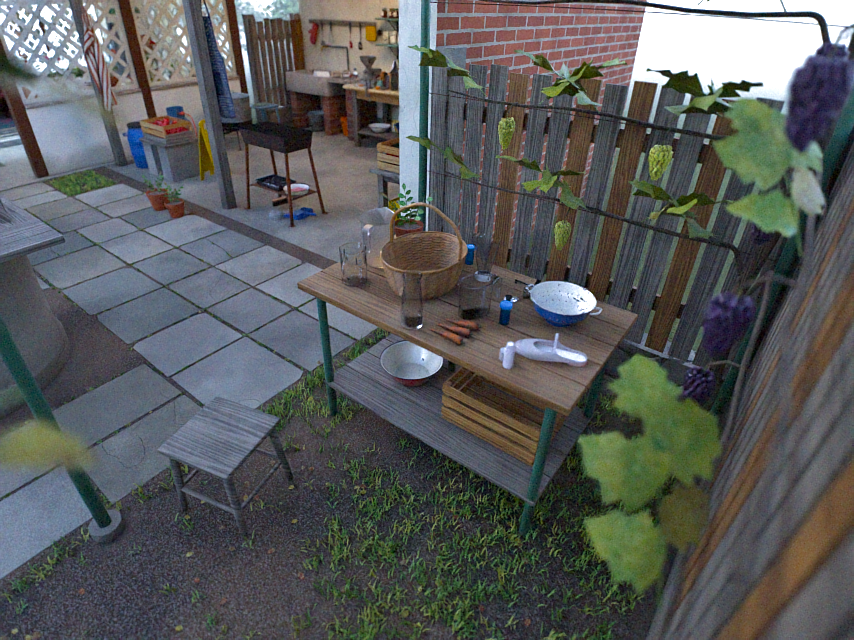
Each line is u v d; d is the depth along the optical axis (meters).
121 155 5.760
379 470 2.143
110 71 5.655
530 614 1.661
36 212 4.565
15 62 0.360
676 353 2.387
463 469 2.156
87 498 1.735
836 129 1.570
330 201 4.919
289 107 7.591
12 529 1.854
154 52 5.965
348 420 2.413
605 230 2.342
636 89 1.999
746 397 1.810
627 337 2.513
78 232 4.199
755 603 0.631
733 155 0.958
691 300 2.233
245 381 2.630
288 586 1.722
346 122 7.024
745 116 1.038
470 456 1.962
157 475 2.104
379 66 6.756
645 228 2.223
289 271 3.669
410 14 2.520
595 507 2.025
